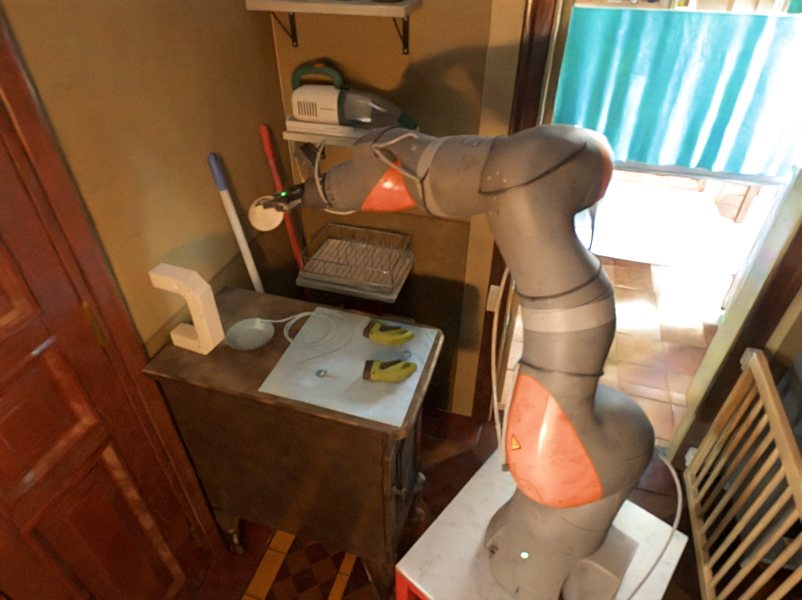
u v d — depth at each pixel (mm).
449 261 1817
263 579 1725
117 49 1009
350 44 1476
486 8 1320
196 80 1240
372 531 1398
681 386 2410
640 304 2906
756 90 2185
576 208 685
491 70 1402
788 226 1437
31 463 1013
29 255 913
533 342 752
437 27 1381
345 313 1369
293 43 1519
